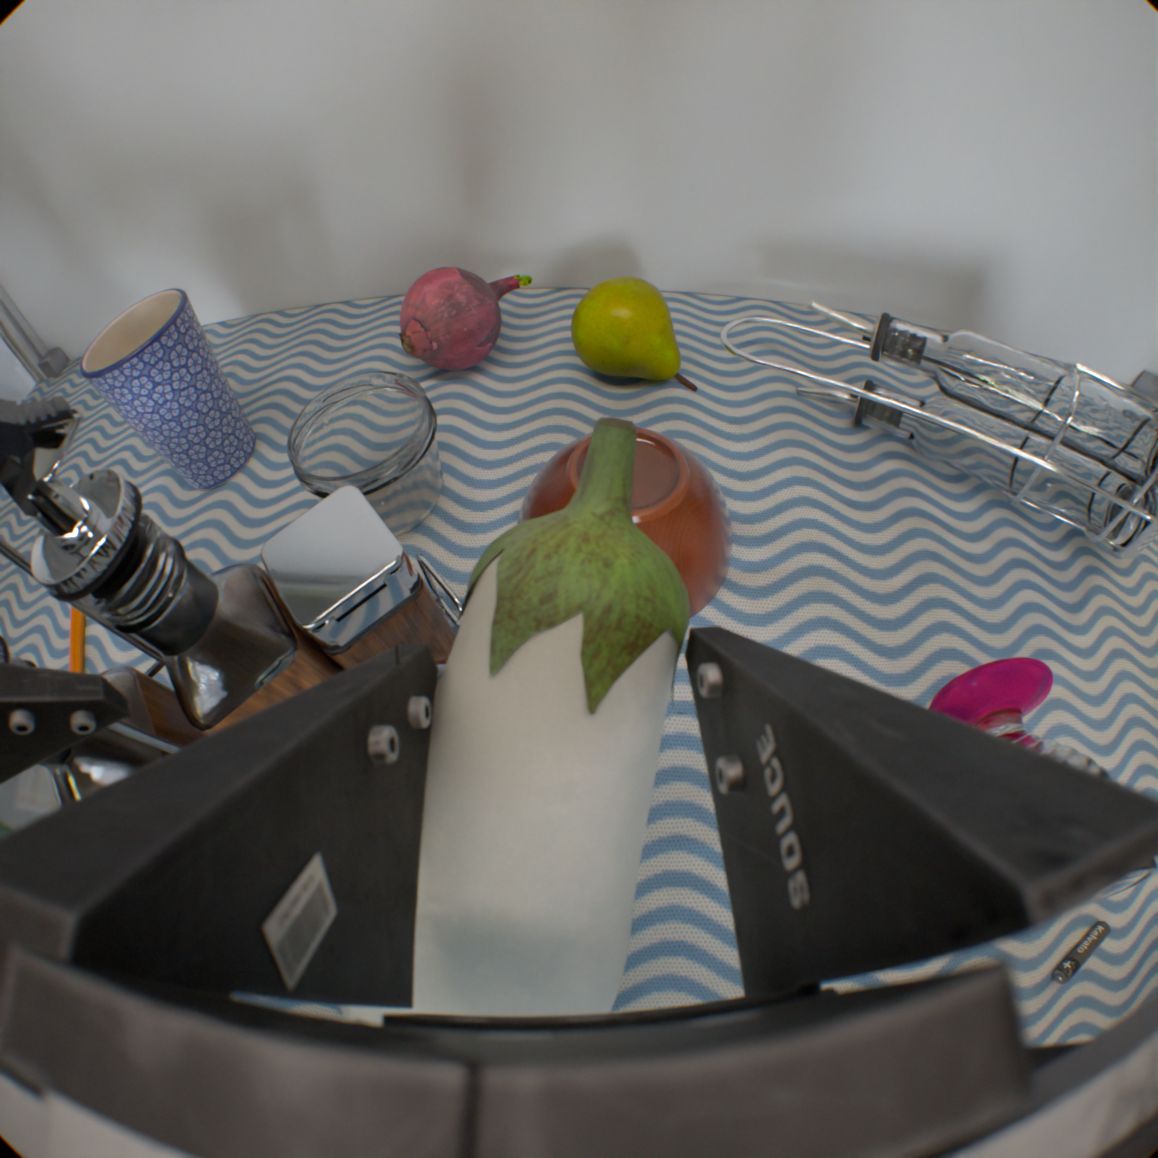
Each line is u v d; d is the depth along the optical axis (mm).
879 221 330
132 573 112
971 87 215
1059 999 161
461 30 234
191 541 311
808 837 53
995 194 279
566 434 340
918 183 293
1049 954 175
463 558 297
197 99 245
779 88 256
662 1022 51
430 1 213
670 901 211
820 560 291
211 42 207
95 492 105
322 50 234
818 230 348
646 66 255
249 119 271
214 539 311
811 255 369
